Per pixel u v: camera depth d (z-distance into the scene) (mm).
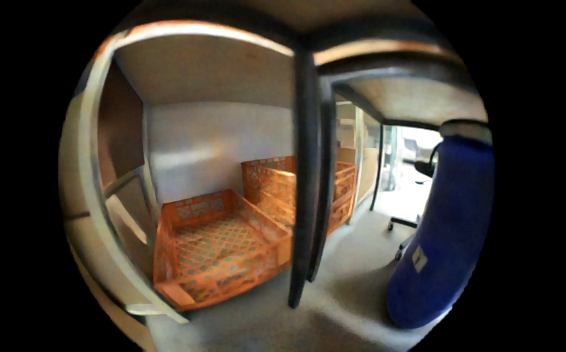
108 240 86
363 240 616
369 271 408
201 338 147
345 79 222
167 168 564
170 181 584
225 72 333
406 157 2871
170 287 164
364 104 435
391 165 1186
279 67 334
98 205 78
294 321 263
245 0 59
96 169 81
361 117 604
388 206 922
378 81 247
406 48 77
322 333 198
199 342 127
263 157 928
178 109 536
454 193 96
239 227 633
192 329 170
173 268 310
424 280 106
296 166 205
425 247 156
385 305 214
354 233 691
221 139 727
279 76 401
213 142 702
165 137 527
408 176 1745
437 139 2051
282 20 105
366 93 362
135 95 255
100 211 80
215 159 729
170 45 127
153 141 488
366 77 187
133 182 344
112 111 128
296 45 137
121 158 210
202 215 659
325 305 310
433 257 112
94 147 71
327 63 226
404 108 381
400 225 645
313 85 164
